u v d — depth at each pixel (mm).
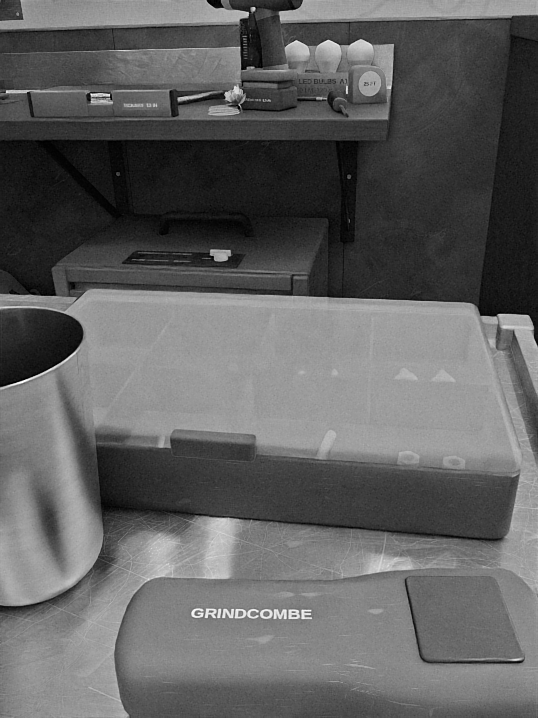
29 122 1269
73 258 1487
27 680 252
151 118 1242
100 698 245
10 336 291
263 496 320
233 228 1665
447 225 1774
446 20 1556
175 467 321
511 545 310
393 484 305
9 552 256
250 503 323
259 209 1845
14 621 277
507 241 1444
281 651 224
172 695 222
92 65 1733
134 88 1603
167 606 243
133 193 1888
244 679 220
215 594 249
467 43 1570
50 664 258
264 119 1192
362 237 1830
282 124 1189
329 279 1903
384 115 1199
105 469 328
